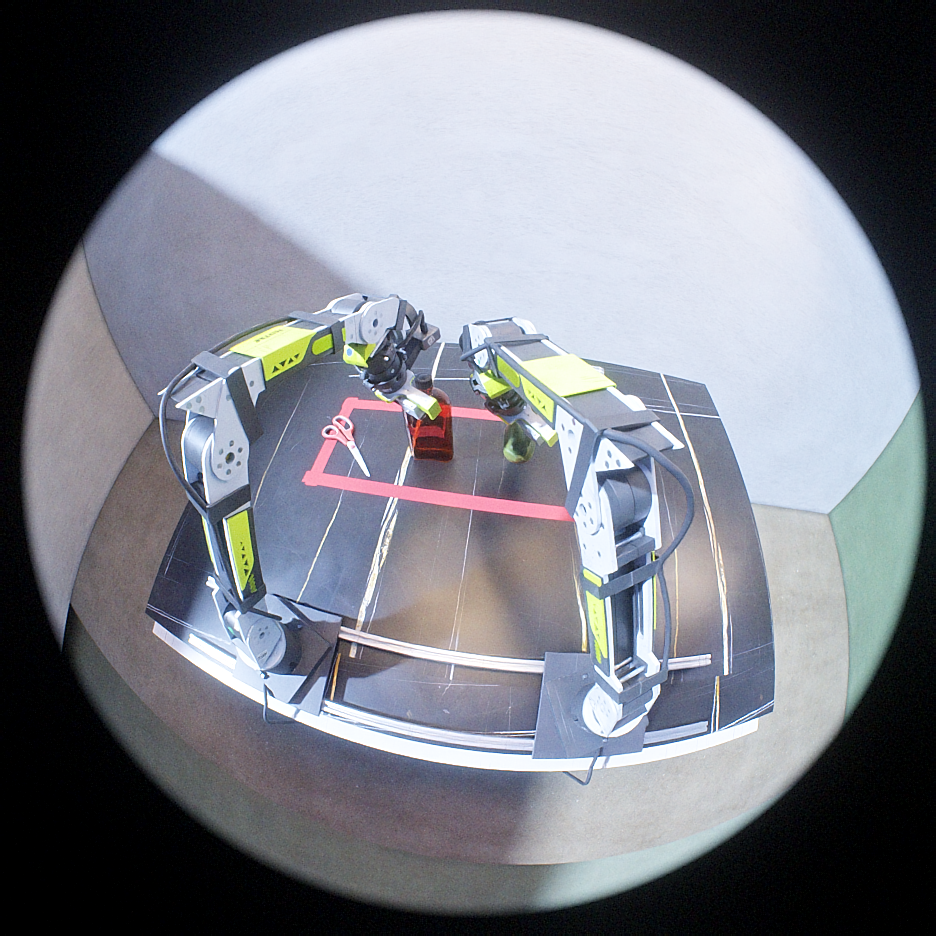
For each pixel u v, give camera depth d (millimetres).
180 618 486
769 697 381
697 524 656
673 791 763
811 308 737
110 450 1638
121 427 1748
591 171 704
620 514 268
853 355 749
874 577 887
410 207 894
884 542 861
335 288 1171
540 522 668
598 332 1157
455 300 1165
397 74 474
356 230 971
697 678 451
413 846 677
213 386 230
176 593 519
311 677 446
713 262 808
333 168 768
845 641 954
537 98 530
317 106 545
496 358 399
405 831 732
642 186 694
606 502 265
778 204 512
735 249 735
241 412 265
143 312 1253
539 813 802
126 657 939
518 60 413
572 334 1189
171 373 1680
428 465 750
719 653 474
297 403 877
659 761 891
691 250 808
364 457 762
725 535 635
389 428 816
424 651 499
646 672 320
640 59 291
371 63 420
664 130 504
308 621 507
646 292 983
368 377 506
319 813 729
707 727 381
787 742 703
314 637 478
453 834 736
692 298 942
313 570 594
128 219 692
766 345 958
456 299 1161
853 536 1235
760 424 1255
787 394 1078
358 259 1065
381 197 867
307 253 1047
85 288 899
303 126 607
